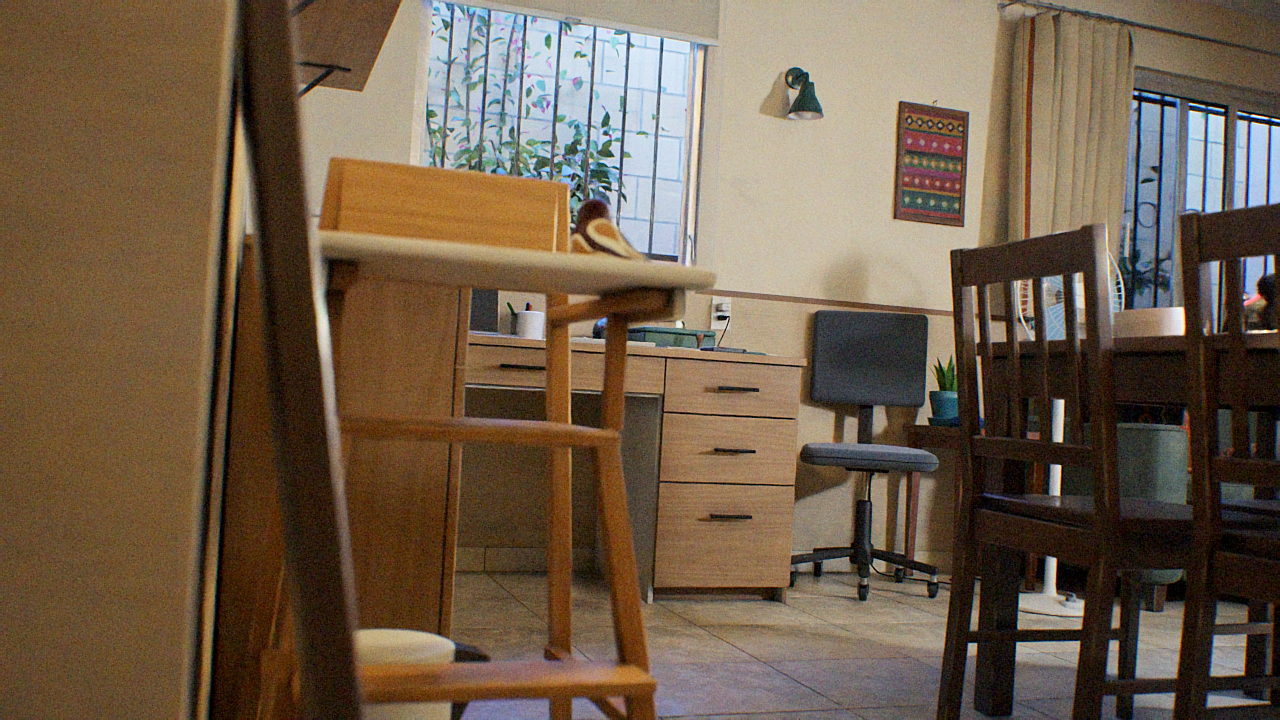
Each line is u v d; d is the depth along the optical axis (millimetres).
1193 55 4722
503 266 1135
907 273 4256
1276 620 1952
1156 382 1935
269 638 1549
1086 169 4349
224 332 1035
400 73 3652
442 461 1704
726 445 3381
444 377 1706
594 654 2640
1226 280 1629
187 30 589
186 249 588
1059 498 2198
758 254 4057
